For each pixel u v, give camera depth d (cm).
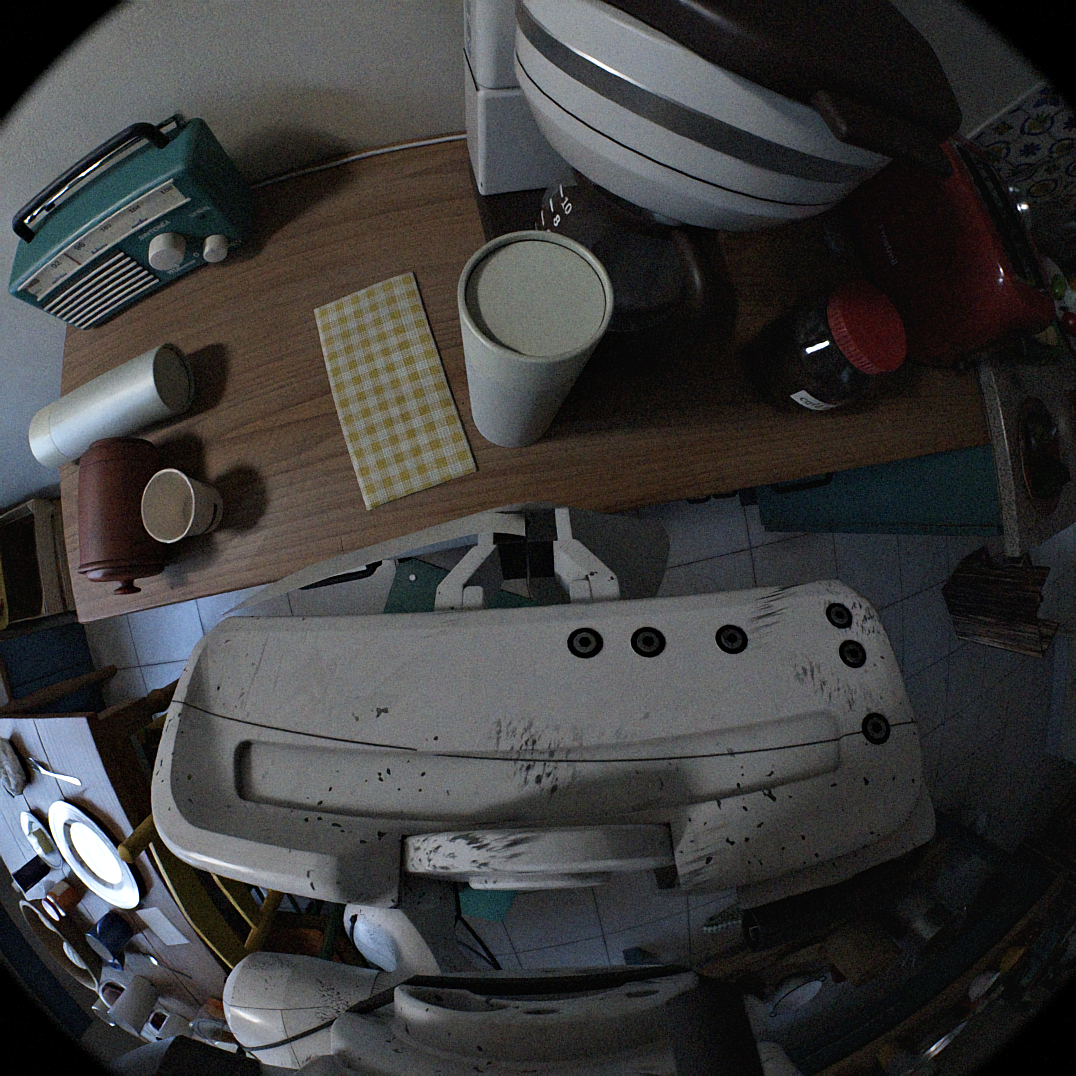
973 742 154.9
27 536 106.5
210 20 12.7
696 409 39.6
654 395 39.2
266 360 35.5
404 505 37.3
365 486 36.6
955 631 148.5
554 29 9.2
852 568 140.5
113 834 47.2
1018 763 164.1
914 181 28.2
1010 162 29.0
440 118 34.1
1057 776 176.8
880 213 34.9
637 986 6.0
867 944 108.5
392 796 8.5
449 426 37.2
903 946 107.4
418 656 10.6
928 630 146.5
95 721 48.8
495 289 18.1
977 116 23.7
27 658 81.3
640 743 9.2
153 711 67.2
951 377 43.5
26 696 70.9
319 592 122.9
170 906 48.5
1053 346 44.2
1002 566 123.6
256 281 34.9
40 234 18.3
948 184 24.5
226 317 34.8
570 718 9.5
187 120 19.6
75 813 44.5
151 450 30.4
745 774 8.5
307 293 35.6
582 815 8.2
